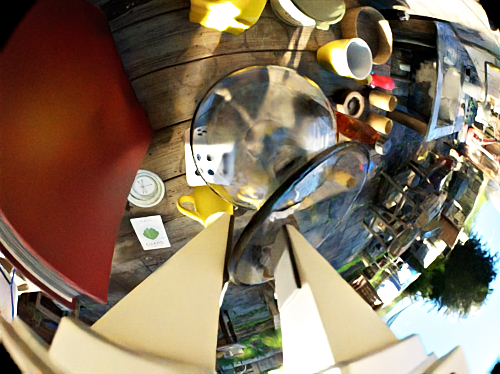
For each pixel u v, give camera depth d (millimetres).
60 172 68
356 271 4710
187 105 310
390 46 296
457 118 639
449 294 8011
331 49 262
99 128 125
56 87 60
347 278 4734
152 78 254
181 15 198
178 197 418
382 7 244
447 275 9018
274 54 300
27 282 217
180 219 457
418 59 456
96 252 82
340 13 194
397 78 778
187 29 220
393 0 173
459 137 1763
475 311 4791
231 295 2583
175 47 235
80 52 84
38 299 745
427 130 539
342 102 397
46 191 53
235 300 2754
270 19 250
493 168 1390
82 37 80
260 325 4576
